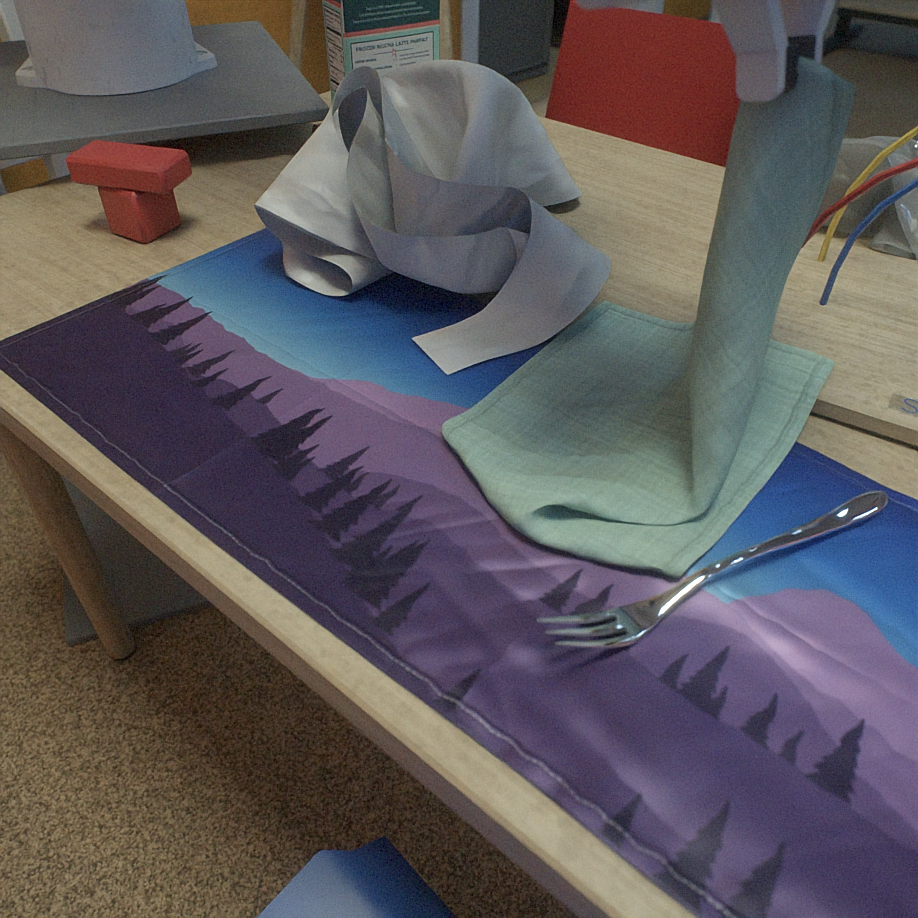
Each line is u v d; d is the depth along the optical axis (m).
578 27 0.981
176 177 0.564
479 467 0.388
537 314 0.491
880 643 0.324
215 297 0.529
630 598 0.340
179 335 0.494
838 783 0.279
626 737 0.292
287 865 0.746
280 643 0.329
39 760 0.822
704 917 0.246
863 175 0.498
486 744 0.289
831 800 0.274
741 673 0.312
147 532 0.376
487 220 0.476
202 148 0.735
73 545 0.780
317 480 0.395
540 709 0.300
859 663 0.315
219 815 0.781
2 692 0.882
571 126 0.788
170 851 0.755
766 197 0.321
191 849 0.756
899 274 0.530
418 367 0.470
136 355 0.477
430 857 0.753
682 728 0.295
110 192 0.570
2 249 0.580
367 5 0.611
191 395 0.447
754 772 0.282
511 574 0.350
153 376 0.461
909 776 0.281
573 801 0.274
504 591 0.343
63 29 0.695
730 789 0.277
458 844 0.762
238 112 0.691
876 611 0.336
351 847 0.759
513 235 0.468
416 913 0.435
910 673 0.313
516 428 0.424
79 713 0.863
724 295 0.338
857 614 0.335
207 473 0.398
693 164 0.715
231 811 0.784
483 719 0.296
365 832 0.770
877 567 0.355
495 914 0.716
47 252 0.577
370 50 0.631
